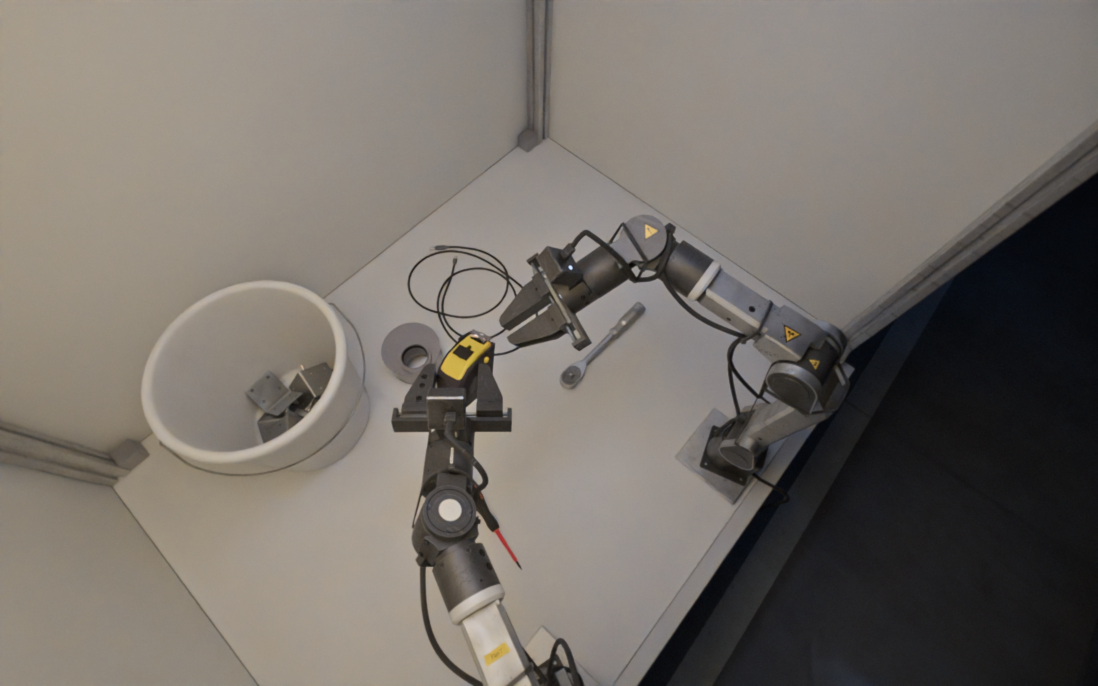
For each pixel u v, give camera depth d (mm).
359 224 1086
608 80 1093
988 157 714
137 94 638
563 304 678
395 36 866
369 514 952
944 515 1712
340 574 908
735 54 863
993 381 1924
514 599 896
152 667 677
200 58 666
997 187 732
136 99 640
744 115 929
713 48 883
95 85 601
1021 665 1530
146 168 699
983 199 755
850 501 1725
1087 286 2115
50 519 749
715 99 947
